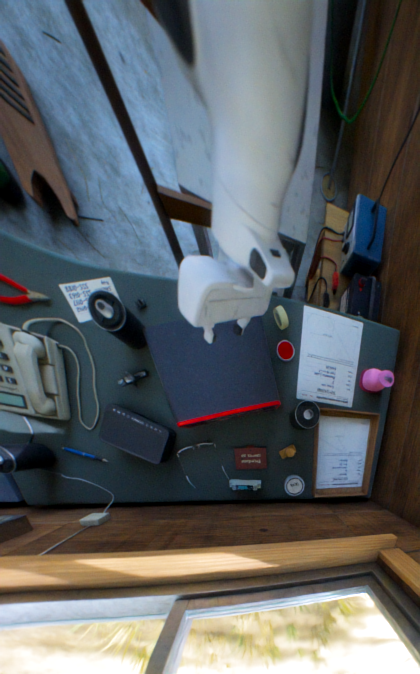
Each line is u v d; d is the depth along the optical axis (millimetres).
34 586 270
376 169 646
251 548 358
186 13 134
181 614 291
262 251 200
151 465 572
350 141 793
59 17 604
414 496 623
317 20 383
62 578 279
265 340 443
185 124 374
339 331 552
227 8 123
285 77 132
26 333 343
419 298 524
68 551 360
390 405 712
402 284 581
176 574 333
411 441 623
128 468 557
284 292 732
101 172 671
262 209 176
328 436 672
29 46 605
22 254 334
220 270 228
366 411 679
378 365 622
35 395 374
